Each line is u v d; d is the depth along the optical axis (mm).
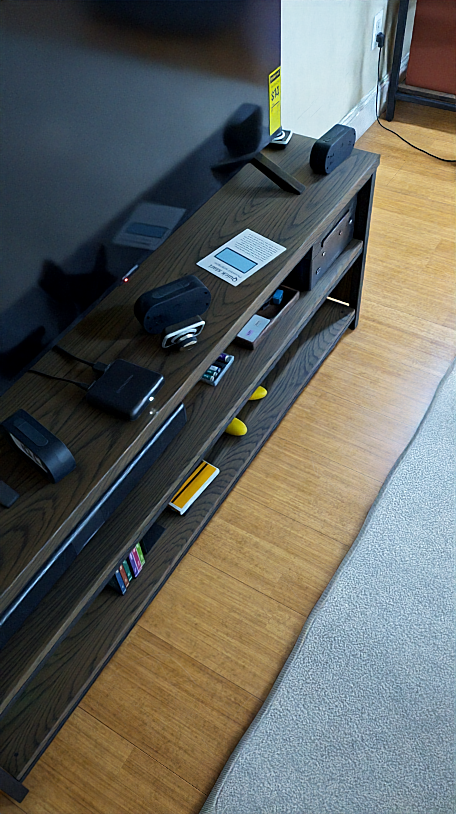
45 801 1227
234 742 1273
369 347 1907
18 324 1039
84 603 1149
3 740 1218
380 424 1732
